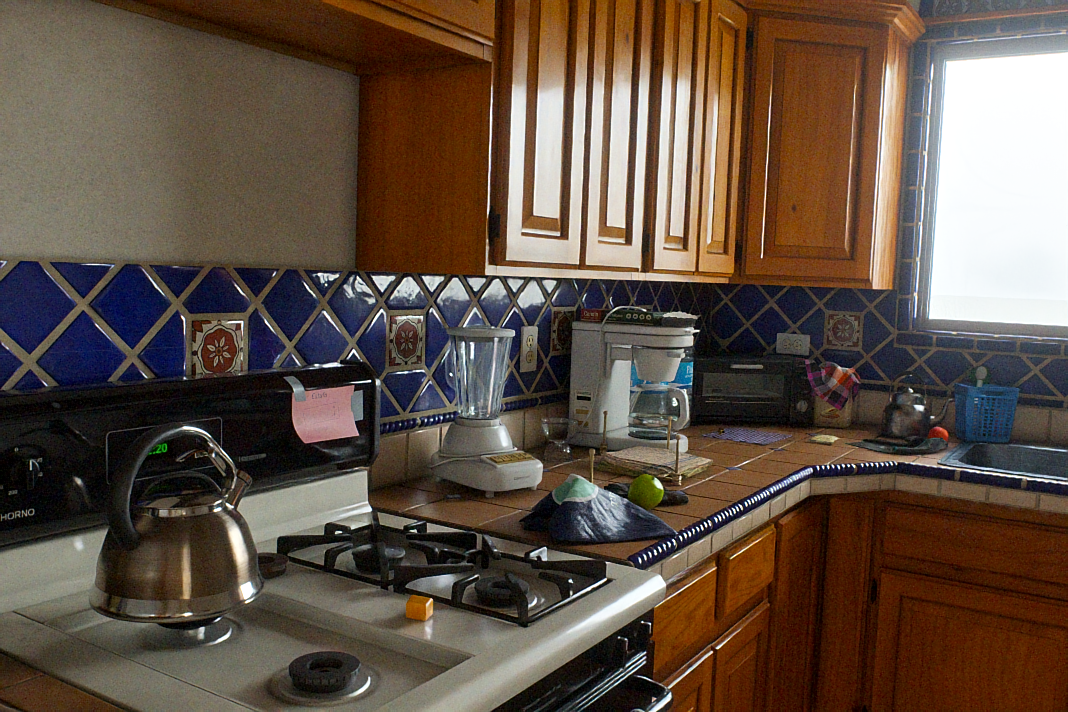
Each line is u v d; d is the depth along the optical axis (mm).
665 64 2189
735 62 2566
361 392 1724
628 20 2023
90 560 1315
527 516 1700
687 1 2288
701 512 1847
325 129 1757
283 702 1036
